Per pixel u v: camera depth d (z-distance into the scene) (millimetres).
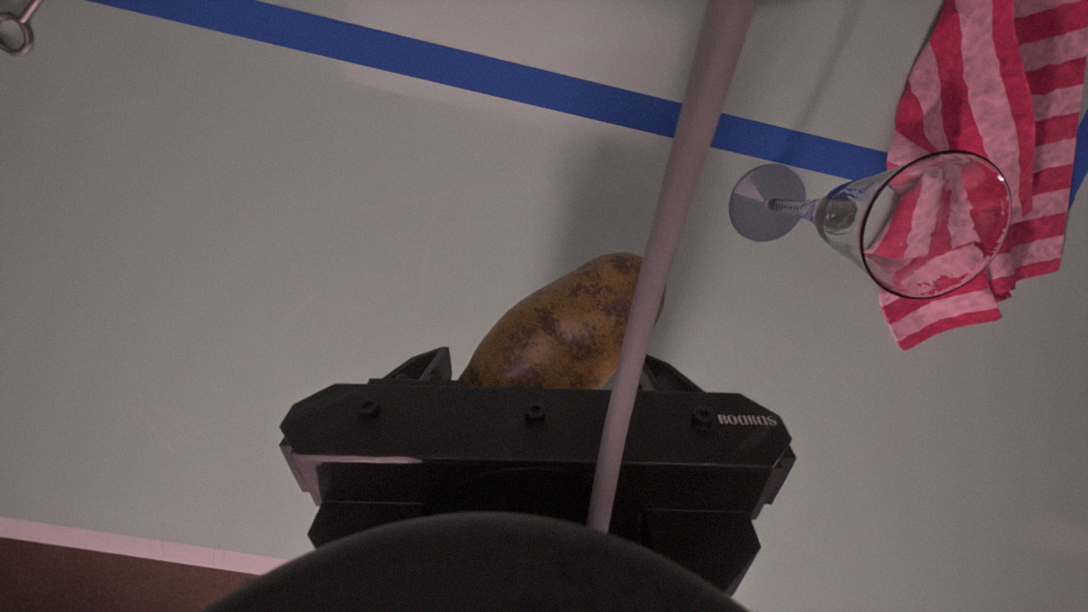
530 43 352
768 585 513
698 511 118
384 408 103
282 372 428
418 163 376
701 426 99
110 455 451
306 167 375
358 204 385
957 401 449
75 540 484
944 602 525
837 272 409
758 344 428
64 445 447
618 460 89
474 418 101
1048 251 402
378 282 405
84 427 442
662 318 419
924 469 471
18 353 419
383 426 99
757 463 93
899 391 444
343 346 422
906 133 357
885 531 494
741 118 370
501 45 352
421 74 356
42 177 374
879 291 414
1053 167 381
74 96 357
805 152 378
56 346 417
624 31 350
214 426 444
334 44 349
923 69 350
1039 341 431
